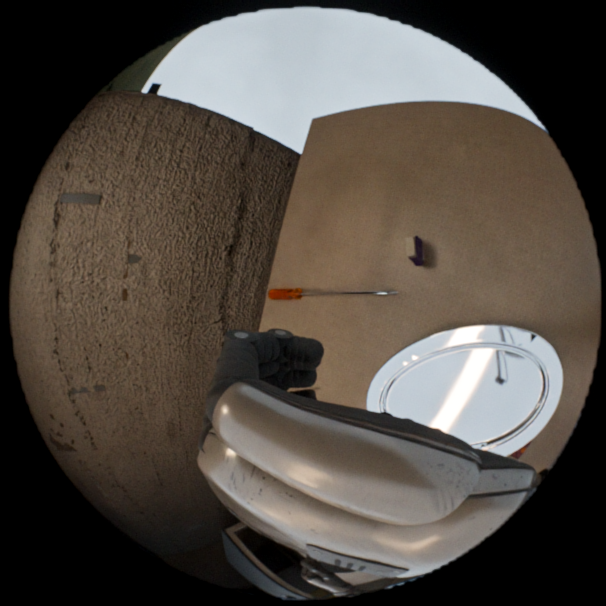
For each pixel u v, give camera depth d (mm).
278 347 137
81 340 535
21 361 296
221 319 933
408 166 346
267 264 1024
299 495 54
